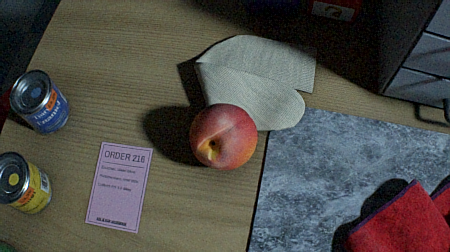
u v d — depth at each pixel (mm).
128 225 402
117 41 503
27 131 452
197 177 424
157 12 522
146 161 432
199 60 469
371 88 465
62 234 398
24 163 370
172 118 454
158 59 489
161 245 394
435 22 310
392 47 417
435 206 376
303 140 436
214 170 427
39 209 402
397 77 409
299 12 516
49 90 408
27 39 1487
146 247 393
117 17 521
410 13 359
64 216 407
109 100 466
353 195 407
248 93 447
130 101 465
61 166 432
